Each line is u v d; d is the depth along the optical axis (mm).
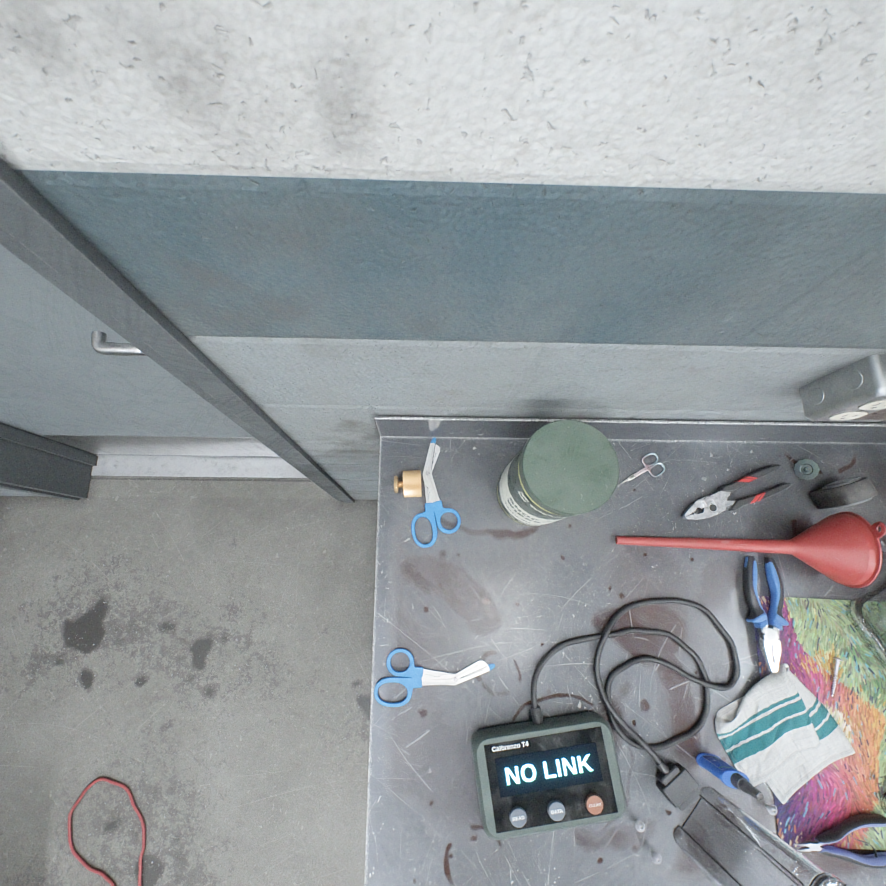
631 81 217
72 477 1557
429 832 661
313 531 1622
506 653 721
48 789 1414
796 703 686
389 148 253
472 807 670
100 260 341
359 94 224
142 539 1599
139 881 1357
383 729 691
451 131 243
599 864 658
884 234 316
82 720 1461
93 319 729
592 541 767
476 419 707
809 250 333
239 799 1422
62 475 1514
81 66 212
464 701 703
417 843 658
